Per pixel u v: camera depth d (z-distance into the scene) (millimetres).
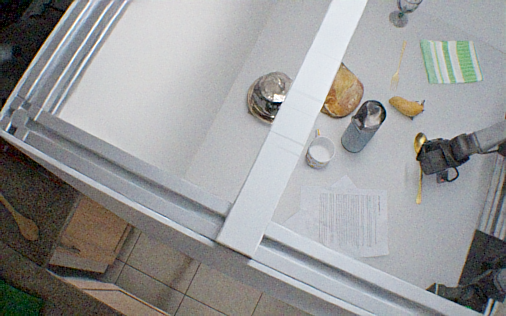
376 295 402
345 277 408
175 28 809
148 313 1732
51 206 1312
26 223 1289
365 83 1509
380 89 1503
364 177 1411
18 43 1337
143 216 461
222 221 423
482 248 1296
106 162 438
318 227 1362
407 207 1383
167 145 1090
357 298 393
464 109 1486
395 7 1607
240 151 1433
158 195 429
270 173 411
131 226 2080
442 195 1395
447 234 1357
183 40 877
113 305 1496
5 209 1306
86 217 1531
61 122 441
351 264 402
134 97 773
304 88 436
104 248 1856
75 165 428
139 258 2146
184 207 426
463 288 1162
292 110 429
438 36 1573
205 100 1250
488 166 1425
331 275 408
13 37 1348
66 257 1525
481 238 1306
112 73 654
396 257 1336
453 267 1325
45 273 1251
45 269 1257
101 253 1818
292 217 1370
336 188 1399
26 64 1314
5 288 1207
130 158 431
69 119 590
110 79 656
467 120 1474
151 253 2154
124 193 420
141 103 816
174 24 796
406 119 1472
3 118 442
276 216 1373
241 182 1403
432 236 1355
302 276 399
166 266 2137
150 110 876
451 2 1487
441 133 1458
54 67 470
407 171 1418
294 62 1529
